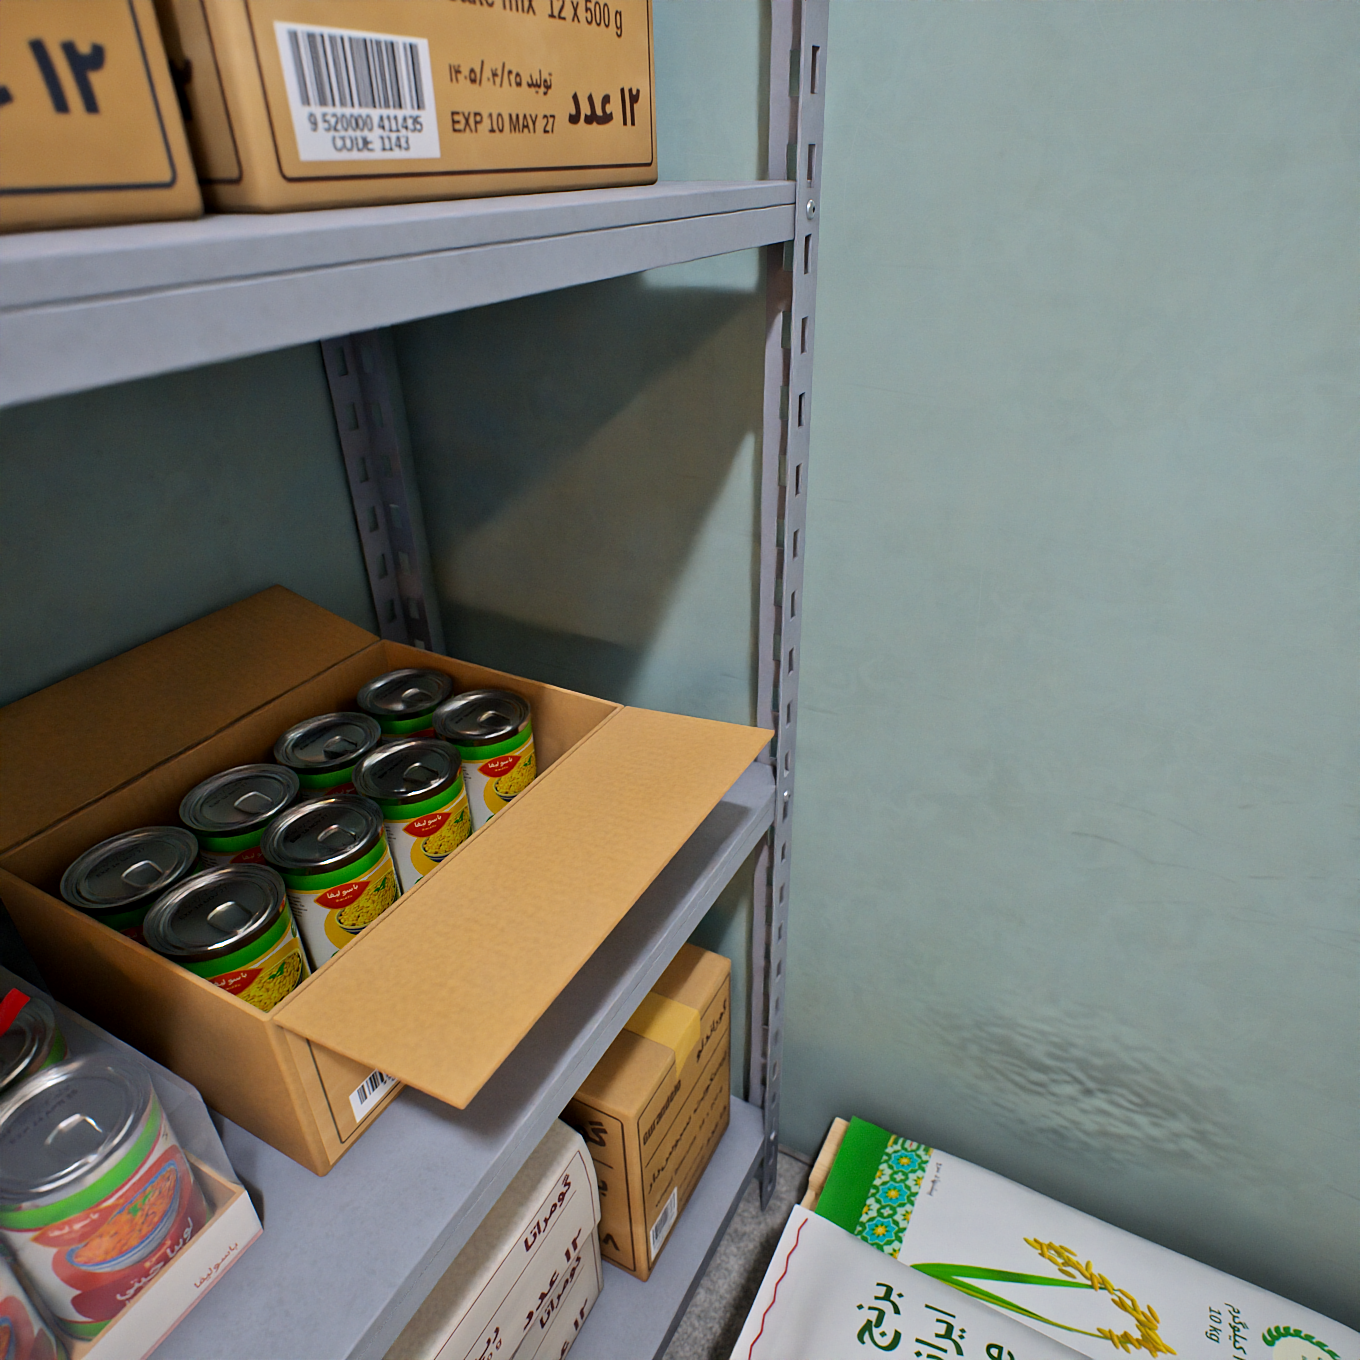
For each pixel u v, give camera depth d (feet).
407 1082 1.295
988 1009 2.975
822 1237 2.471
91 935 1.641
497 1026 1.360
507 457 2.912
